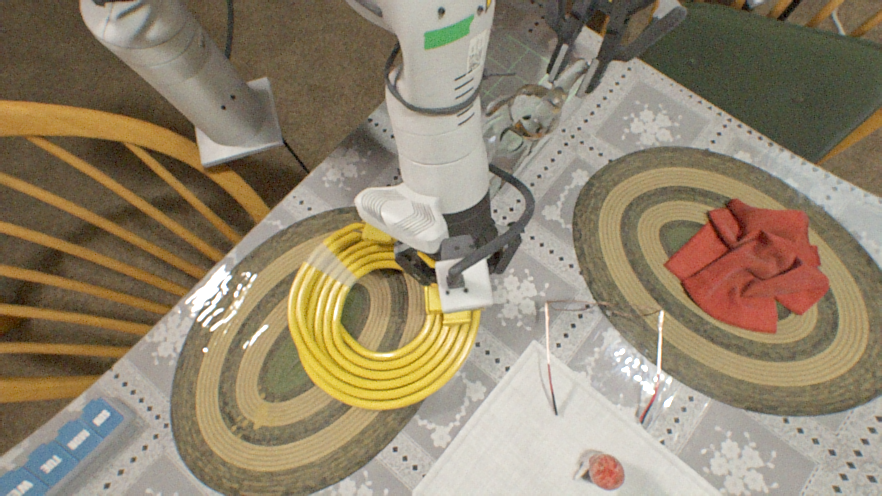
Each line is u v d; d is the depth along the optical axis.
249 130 0.660
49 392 0.745
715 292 0.589
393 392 0.544
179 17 0.489
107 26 0.484
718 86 0.767
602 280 0.603
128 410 0.582
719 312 0.581
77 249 0.663
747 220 0.595
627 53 0.406
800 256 0.588
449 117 0.322
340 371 0.554
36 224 1.506
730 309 0.574
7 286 1.451
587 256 0.613
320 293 0.595
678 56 0.769
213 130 0.631
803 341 0.572
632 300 0.594
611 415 0.559
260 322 0.607
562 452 0.550
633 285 0.600
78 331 1.403
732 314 0.573
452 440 0.560
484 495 0.541
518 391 0.571
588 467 0.533
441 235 0.350
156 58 0.500
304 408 0.574
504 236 0.300
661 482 0.536
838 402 0.552
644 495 0.534
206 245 0.826
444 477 0.547
